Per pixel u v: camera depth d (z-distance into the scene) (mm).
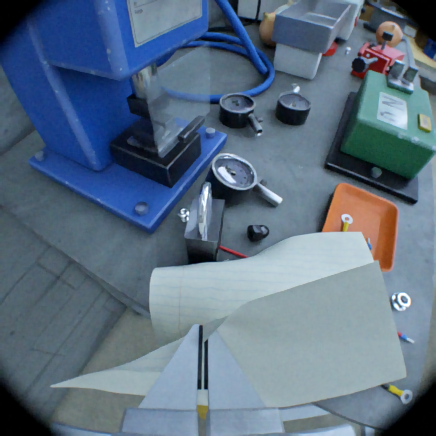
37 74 192
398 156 287
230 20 304
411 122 282
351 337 120
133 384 169
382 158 301
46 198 287
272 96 430
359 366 130
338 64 532
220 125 375
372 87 330
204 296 183
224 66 498
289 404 158
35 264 500
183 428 77
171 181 270
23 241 451
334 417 786
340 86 466
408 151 276
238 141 354
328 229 260
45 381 670
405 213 284
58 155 309
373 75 355
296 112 360
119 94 262
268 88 447
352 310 106
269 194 277
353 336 119
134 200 268
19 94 237
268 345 137
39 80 197
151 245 254
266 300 103
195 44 552
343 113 397
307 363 136
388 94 321
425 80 2484
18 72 204
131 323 980
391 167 303
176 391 93
